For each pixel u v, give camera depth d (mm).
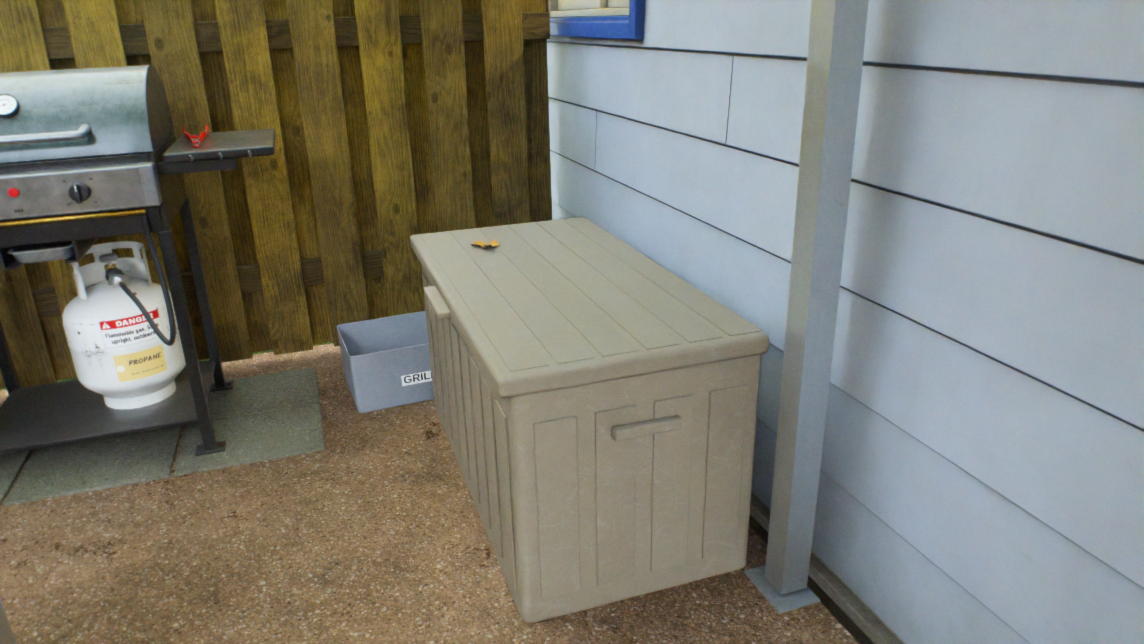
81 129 1859
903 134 1302
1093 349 1024
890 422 1440
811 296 1404
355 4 2525
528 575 1551
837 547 1641
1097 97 976
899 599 1472
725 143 1843
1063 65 1004
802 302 1426
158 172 1991
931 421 1327
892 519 1458
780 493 1590
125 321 2160
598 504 1541
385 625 1599
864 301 1461
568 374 1408
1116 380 997
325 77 2569
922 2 1219
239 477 2136
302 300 2790
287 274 2743
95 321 2141
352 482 2103
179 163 2007
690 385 1523
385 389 2474
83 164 1914
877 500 1493
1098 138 981
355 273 2820
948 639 1360
